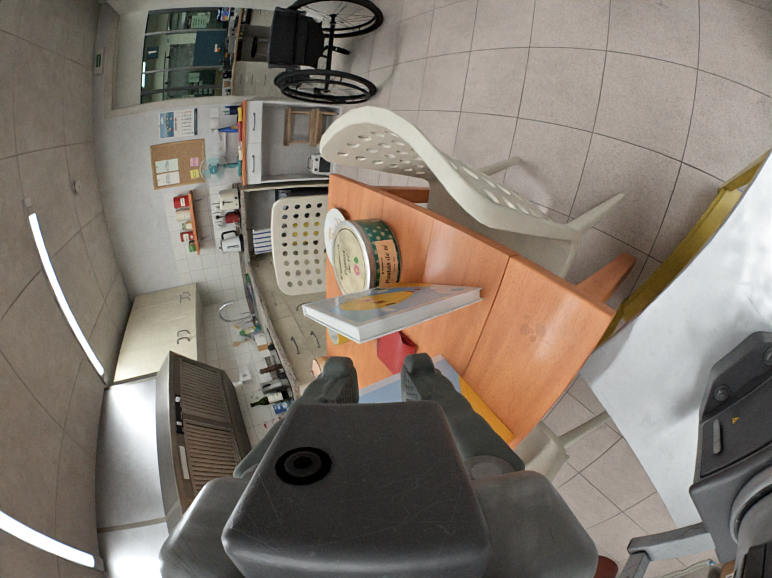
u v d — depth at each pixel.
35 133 0.470
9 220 0.399
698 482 0.124
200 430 1.116
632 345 0.347
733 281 0.190
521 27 0.736
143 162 1.559
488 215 0.287
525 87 0.844
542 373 0.334
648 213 0.617
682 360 0.269
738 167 0.316
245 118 1.662
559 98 0.751
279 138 2.187
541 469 0.629
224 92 2.936
